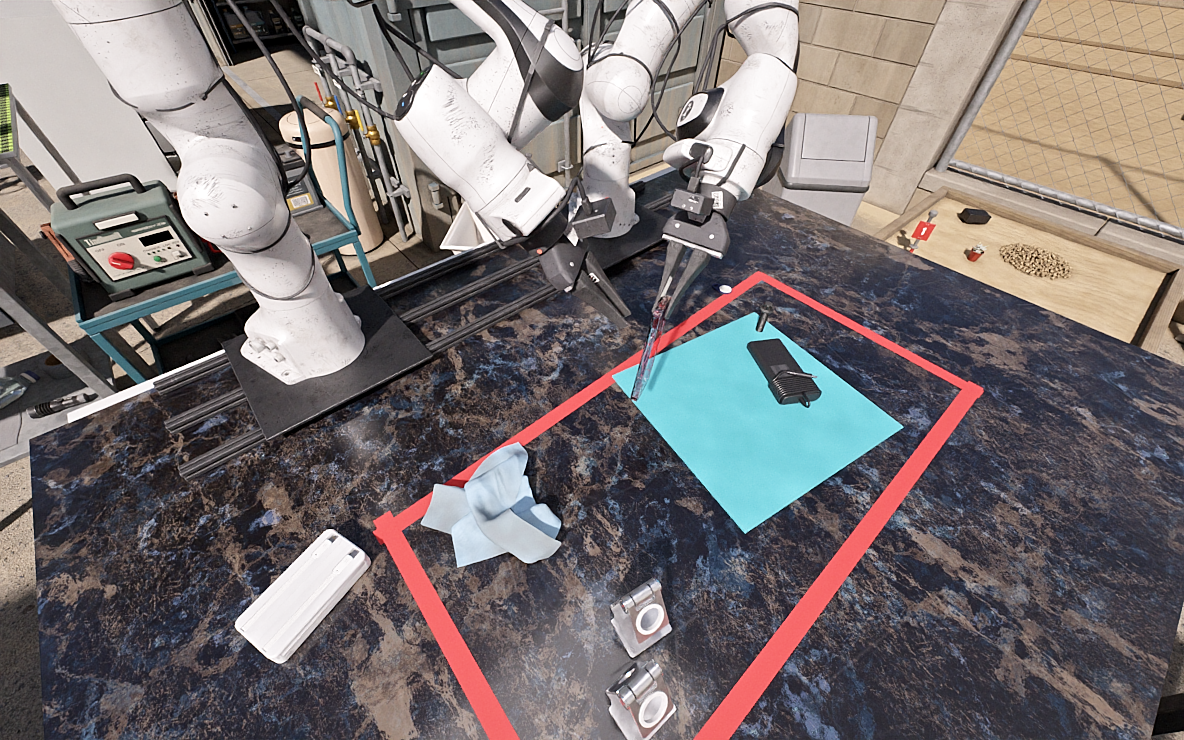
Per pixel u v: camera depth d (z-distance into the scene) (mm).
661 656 570
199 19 5403
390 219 3031
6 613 1405
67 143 2871
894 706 537
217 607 604
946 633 589
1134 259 2281
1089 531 683
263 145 669
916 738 517
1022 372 904
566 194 504
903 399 855
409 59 2128
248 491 718
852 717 529
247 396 815
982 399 856
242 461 755
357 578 625
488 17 471
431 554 653
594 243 1163
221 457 743
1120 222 2411
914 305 1044
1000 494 723
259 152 650
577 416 822
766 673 558
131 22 489
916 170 2919
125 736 513
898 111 2851
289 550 656
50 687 544
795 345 946
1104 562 652
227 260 1584
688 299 1053
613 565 645
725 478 735
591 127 1048
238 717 526
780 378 847
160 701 535
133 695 539
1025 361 924
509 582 628
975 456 771
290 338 792
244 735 515
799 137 2011
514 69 495
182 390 858
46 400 1568
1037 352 942
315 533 673
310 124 2251
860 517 696
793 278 1111
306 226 1740
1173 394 867
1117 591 626
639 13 893
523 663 564
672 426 804
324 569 612
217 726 520
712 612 604
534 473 743
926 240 2195
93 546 658
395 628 589
